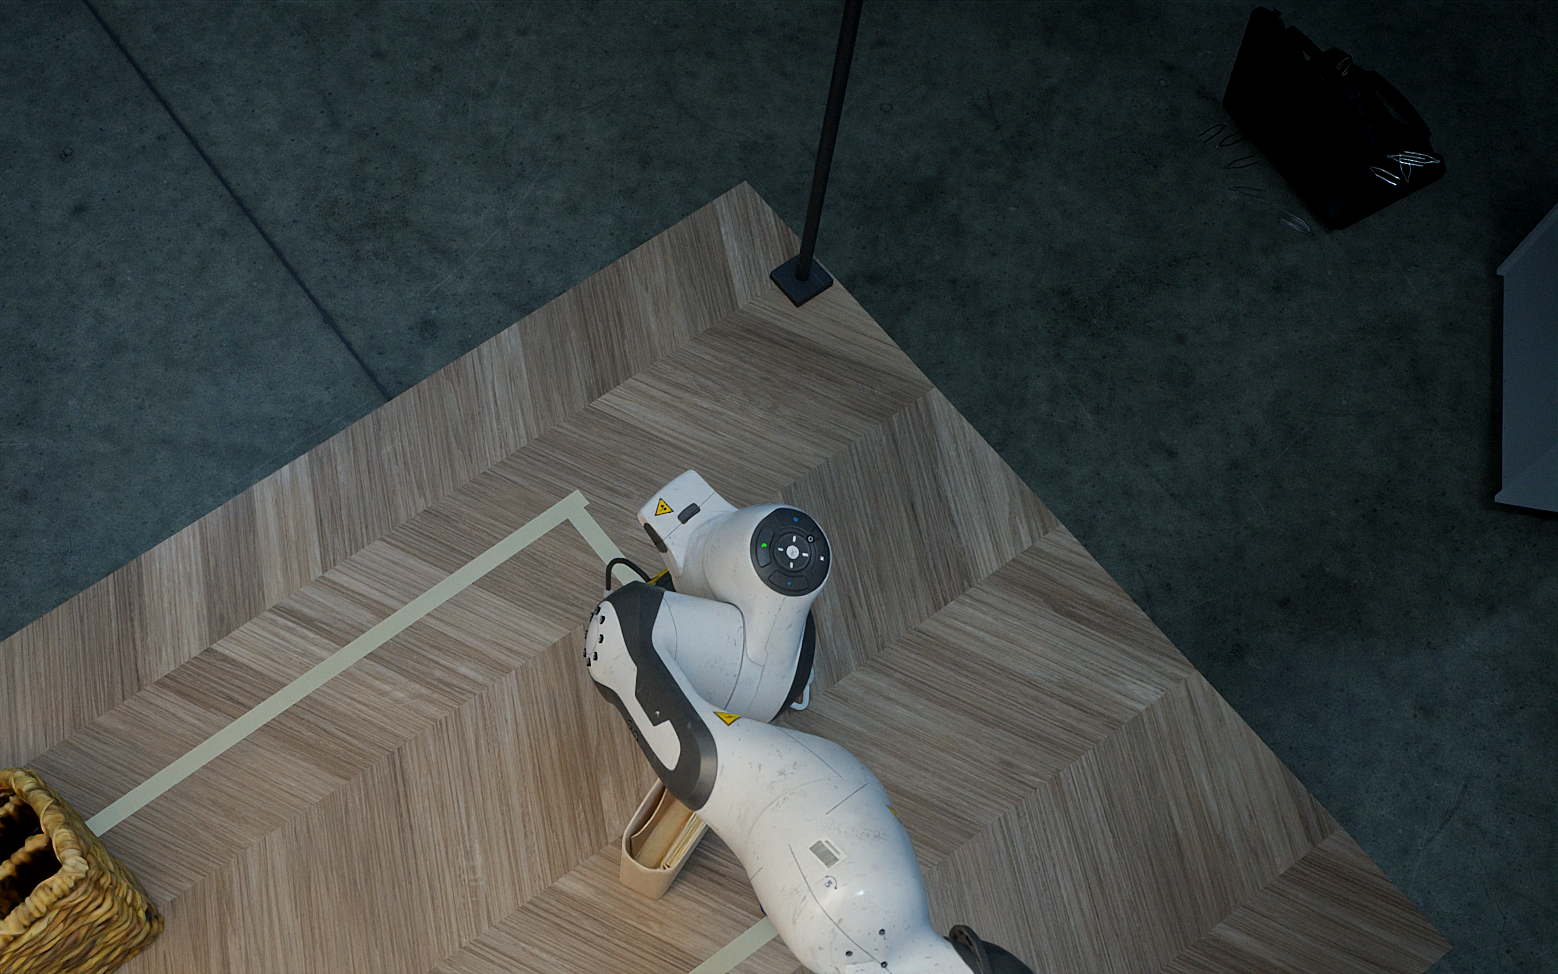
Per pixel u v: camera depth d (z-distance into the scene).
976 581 1.689
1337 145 2.704
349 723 1.638
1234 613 2.647
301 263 2.881
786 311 1.801
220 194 2.932
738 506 1.719
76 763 1.624
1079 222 2.905
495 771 1.620
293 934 1.565
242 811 1.607
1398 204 2.916
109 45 3.047
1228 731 1.632
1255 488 2.724
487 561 1.698
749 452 1.741
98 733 1.635
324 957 1.557
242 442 2.760
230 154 2.962
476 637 1.669
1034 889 1.577
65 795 1.613
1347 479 2.729
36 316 2.846
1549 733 2.575
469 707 1.643
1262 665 2.615
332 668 1.658
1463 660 2.617
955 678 1.652
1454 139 2.964
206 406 2.784
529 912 1.571
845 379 1.771
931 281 2.864
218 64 3.031
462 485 1.728
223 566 1.697
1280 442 2.753
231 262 2.883
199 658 1.662
